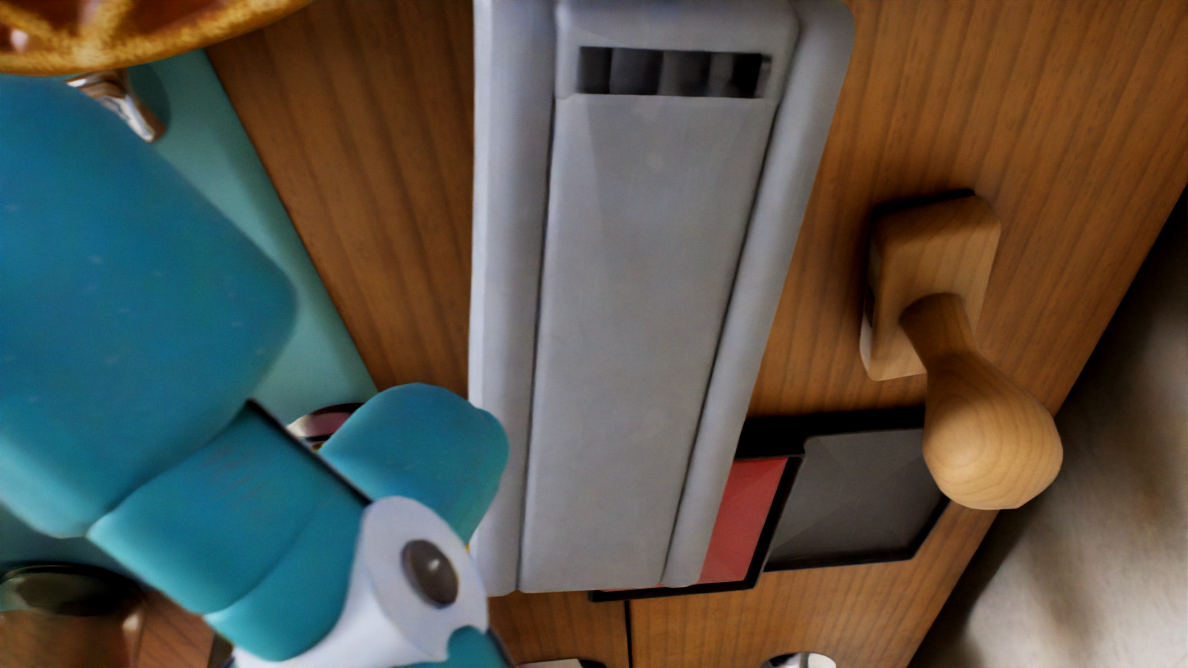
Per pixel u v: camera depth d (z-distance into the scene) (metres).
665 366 0.182
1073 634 0.397
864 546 0.406
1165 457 0.319
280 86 0.201
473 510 0.122
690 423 0.194
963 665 0.528
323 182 0.223
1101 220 0.262
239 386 0.057
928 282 0.248
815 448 0.337
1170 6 0.208
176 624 0.405
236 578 0.058
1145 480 0.332
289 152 0.215
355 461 0.114
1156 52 0.218
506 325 0.170
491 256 0.160
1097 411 0.360
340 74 0.200
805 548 0.402
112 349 0.052
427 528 0.069
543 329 0.172
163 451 0.054
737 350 0.181
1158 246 0.310
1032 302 0.288
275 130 0.210
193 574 0.057
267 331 0.059
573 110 0.143
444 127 0.214
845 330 0.289
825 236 0.255
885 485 0.365
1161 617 0.330
